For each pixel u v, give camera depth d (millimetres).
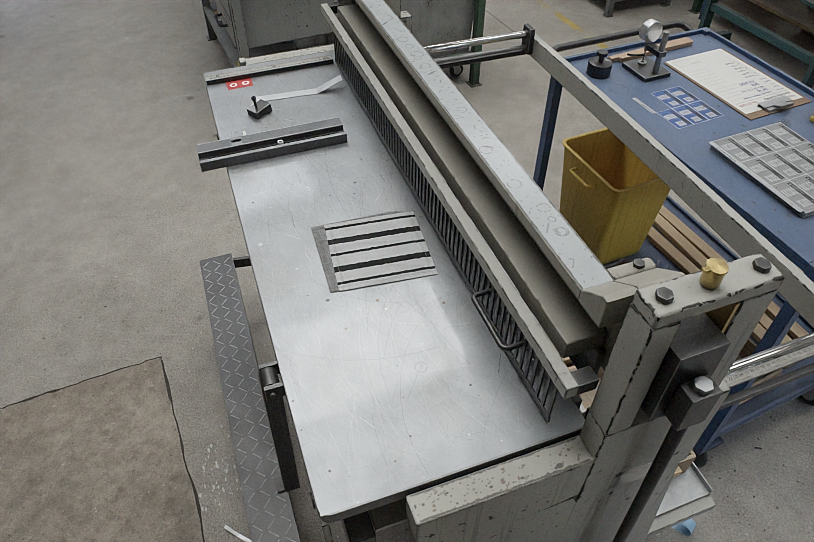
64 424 1821
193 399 1887
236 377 1636
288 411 1859
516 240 875
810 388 1673
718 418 1510
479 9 2931
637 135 1381
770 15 3601
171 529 1605
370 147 1260
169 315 2122
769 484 1689
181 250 2348
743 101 1582
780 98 1577
